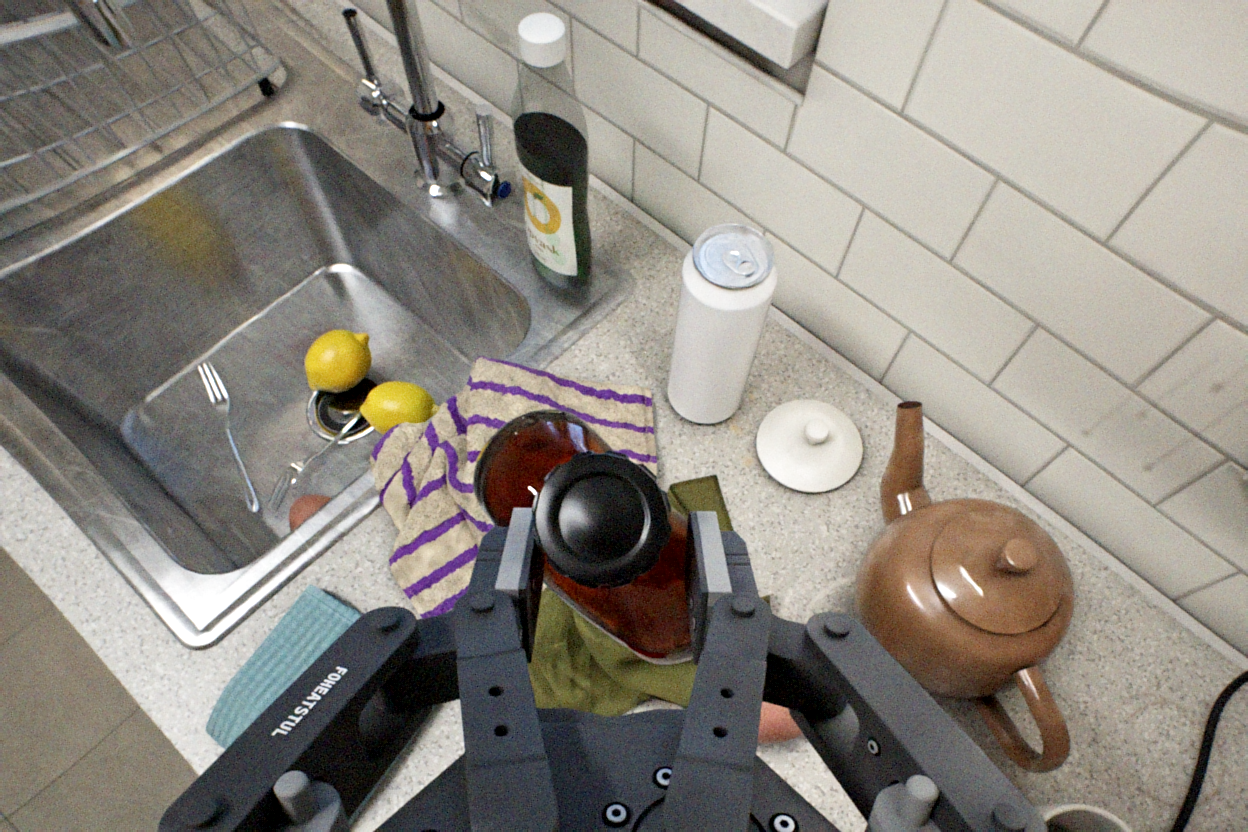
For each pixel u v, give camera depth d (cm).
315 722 12.4
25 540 58.2
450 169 67.5
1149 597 60.1
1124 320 45.9
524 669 12.9
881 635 51.0
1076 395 52.4
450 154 66.1
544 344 66.0
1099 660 58.1
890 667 14.0
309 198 82.4
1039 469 60.0
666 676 55.0
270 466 81.6
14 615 147.0
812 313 65.5
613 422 62.3
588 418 61.4
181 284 78.5
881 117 47.5
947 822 11.7
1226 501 49.8
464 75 75.7
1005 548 45.3
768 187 58.6
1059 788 54.6
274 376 85.6
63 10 70.4
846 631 14.6
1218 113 36.3
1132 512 56.3
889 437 64.4
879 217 53.4
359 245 86.6
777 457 61.6
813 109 50.6
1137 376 48.0
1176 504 52.9
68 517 59.0
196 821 10.6
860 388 66.0
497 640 14.3
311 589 55.9
